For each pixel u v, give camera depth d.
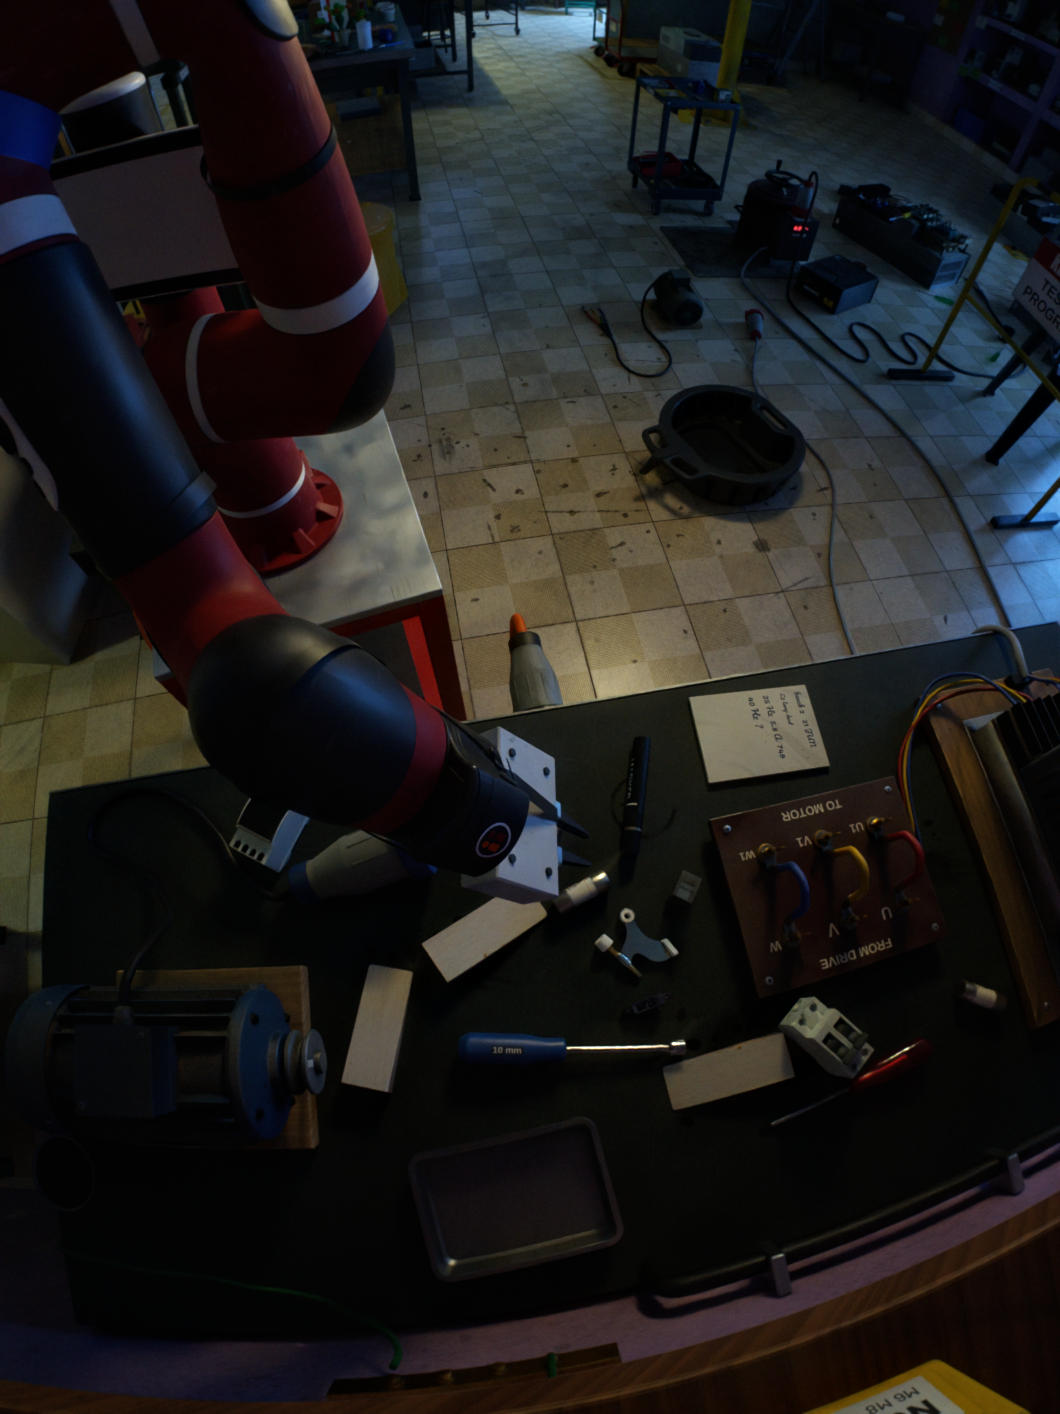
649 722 0.734
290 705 0.286
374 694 0.317
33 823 1.467
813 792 0.699
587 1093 0.568
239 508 0.796
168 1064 0.424
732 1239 0.503
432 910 0.644
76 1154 0.498
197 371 0.532
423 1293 0.481
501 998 0.607
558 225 2.730
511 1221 0.512
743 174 3.153
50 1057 0.427
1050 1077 0.551
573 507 1.907
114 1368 0.378
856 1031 0.529
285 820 0.625
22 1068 0.415
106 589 1.784
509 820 0.359
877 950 0.600
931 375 2.254
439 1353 0.427
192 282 0.537
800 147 3.486
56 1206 0.429
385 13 2.485
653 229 2.736
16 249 0.235
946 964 0.613
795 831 0.656
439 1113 0.558
